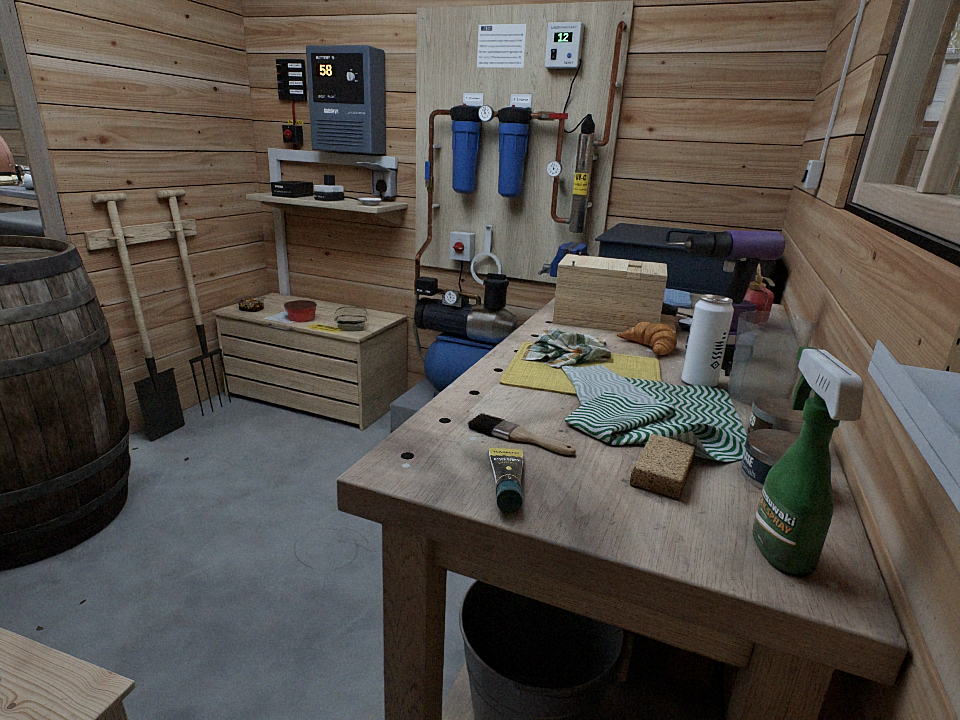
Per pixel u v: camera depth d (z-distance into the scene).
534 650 1.191
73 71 2.067
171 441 2.506
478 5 2.296
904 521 0.597
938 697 0.471
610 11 2.111
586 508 0.697
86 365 1.749
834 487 0.770
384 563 0.797
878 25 1.203
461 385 1.026
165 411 2.543
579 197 2.267
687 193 2.227
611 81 2.114
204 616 1.625
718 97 2.089
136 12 2.238
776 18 1.956
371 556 1.884
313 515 2.070
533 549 0.648
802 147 2.031
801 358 0.599
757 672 0.630
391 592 0.810
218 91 2.643
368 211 2.470
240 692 1.414
